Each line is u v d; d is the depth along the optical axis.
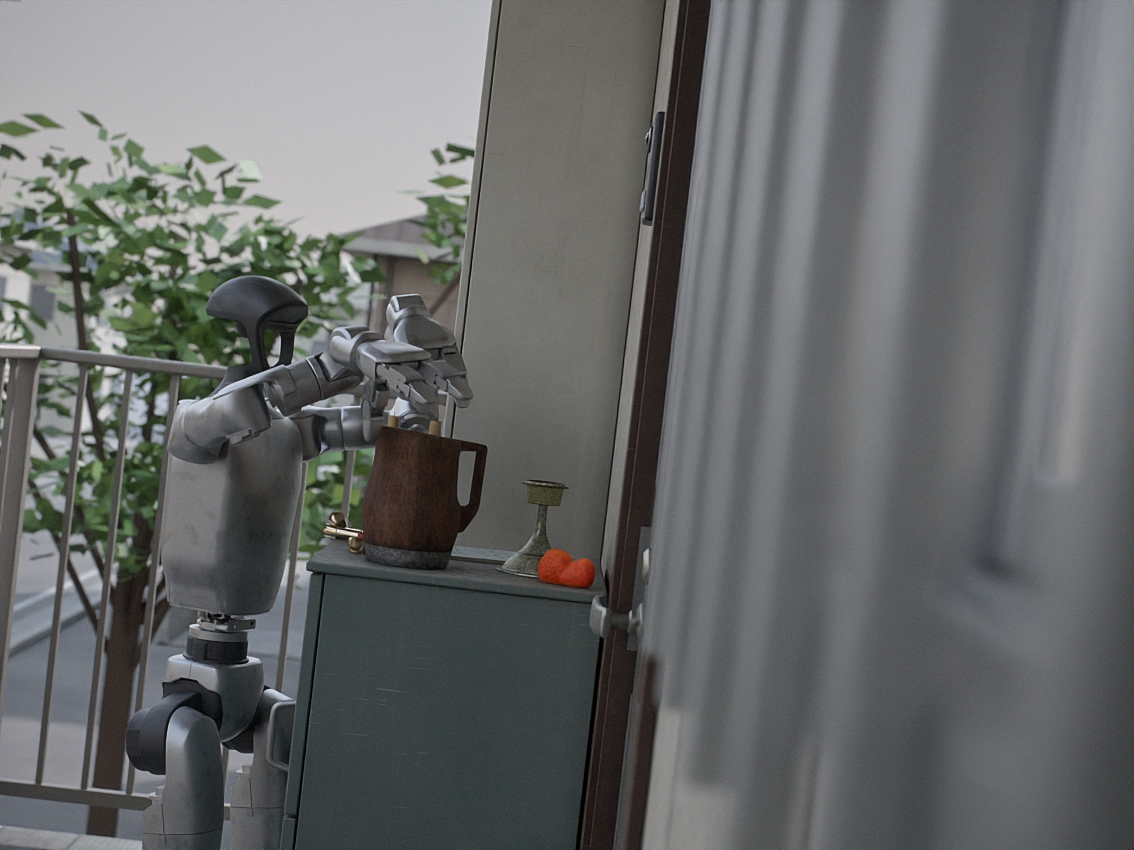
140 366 4.770
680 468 0.839
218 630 2.930
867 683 0.319
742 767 0.450
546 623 2.635
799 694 0.450
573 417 3.288
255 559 2.916
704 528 0.709
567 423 3.288
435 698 2.637
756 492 0.579
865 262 0.838
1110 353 0.188
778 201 0.576
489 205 3.278
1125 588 0.188
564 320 3.283
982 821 0.278
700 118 2.354
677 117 2.386
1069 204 0.779
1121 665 0.189
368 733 2.638
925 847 0.314
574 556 3.294
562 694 2.638
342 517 2.964
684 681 0.711
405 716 2.638
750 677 0.450
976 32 0.316
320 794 2.640
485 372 3.285
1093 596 0.188
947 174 0.317
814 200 0.447
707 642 0.580
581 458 3.290
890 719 0.319
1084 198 0.201
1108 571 0.188
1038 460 0.782
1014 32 0.809
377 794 2.641
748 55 0.705
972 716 0.307
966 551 0.815
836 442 0.448
